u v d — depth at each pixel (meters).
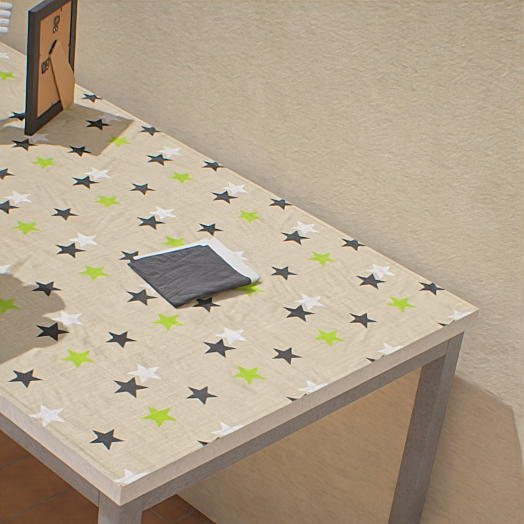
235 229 2.336
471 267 2.249
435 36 2.152
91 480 1.787
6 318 2.024
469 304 2.229
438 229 2.271
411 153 2.259
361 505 2.614
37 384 1.900
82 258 2.193
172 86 2.604
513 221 2.162
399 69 2.221
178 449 1.821
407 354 2.120
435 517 2.488
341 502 2.650
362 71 2.275
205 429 1.864
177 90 2.598
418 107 2.219
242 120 2.505
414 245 2.318
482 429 2.344
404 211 2.309
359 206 2.375
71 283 2.127
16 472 3.003
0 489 2.950
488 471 2.365
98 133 2.573
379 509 2.583
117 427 1.843
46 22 2.461
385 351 2.082
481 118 2.142
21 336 1.991
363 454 2.566
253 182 2.536
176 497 3.002
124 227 2.292
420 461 2.350
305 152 2.422
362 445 2.560
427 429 2.315
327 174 2.403
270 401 1.937
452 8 2.114
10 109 2.610
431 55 2.169
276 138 2.460
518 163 2.121
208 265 2.208
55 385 1.903
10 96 2.657
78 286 2.122
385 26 2.213
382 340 2.106
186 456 1.817
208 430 1.864
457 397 2.360
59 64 2.552
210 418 1.886
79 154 2.492
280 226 2.365
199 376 1.965
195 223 2.335
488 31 2.082
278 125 2.446
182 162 2.518
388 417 2.490
